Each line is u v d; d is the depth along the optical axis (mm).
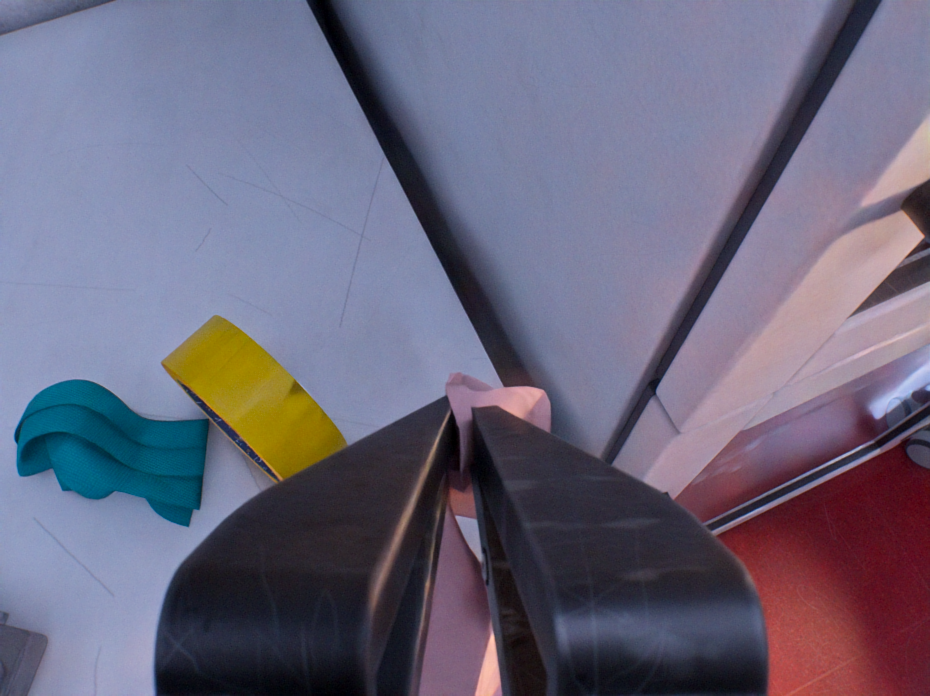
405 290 533
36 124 596
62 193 567
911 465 1256
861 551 1195
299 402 393
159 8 652
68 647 430
